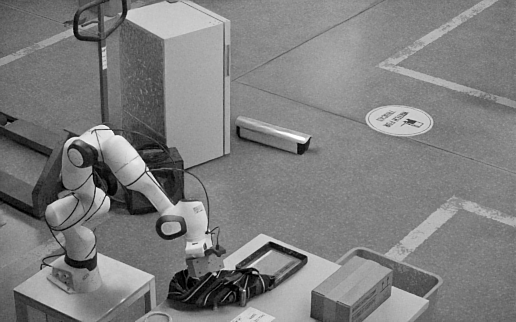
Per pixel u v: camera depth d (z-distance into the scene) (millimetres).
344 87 7707
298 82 7757
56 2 8996
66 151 4016
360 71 7954
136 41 6403
